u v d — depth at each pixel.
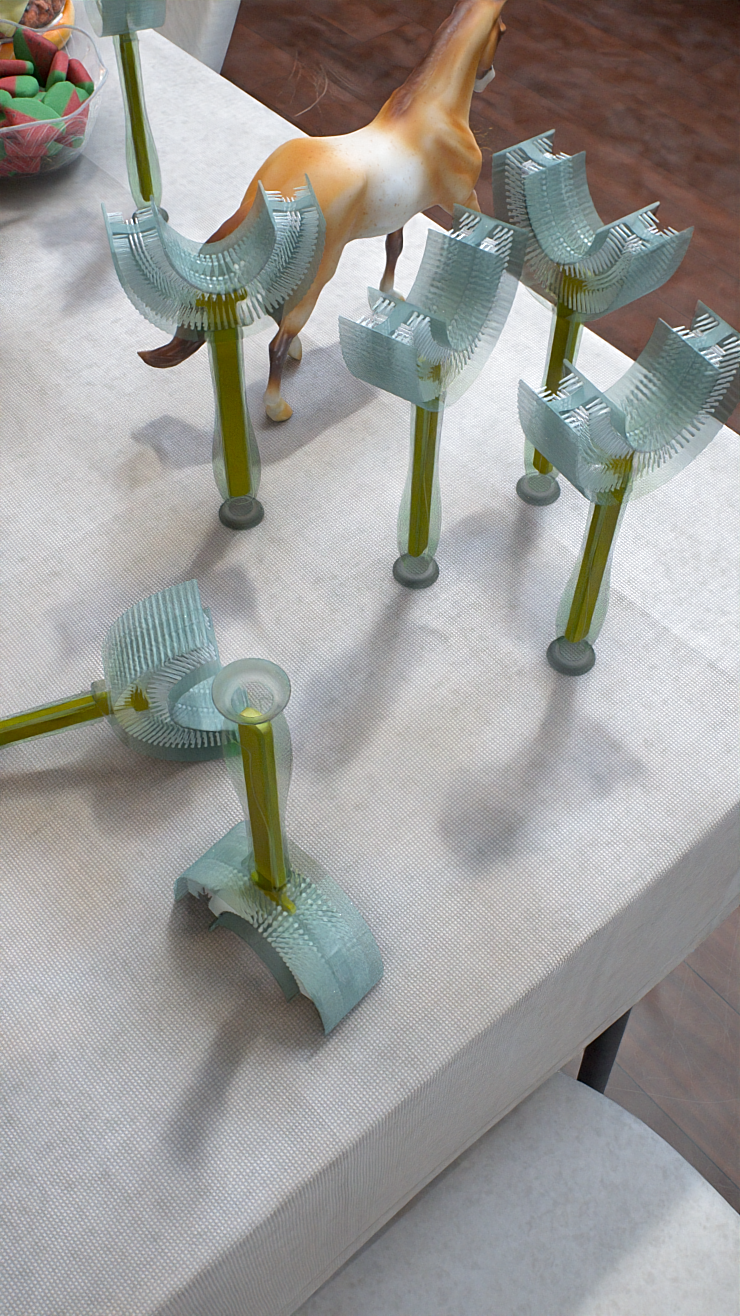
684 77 2.220
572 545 0.595
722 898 0.651
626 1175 0.711
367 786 0.518
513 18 2.331
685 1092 1.181
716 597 0.578
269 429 0.637
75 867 0.495
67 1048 0.453
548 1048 0.574
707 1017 1.224
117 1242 0.415
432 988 0.468
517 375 0.663
